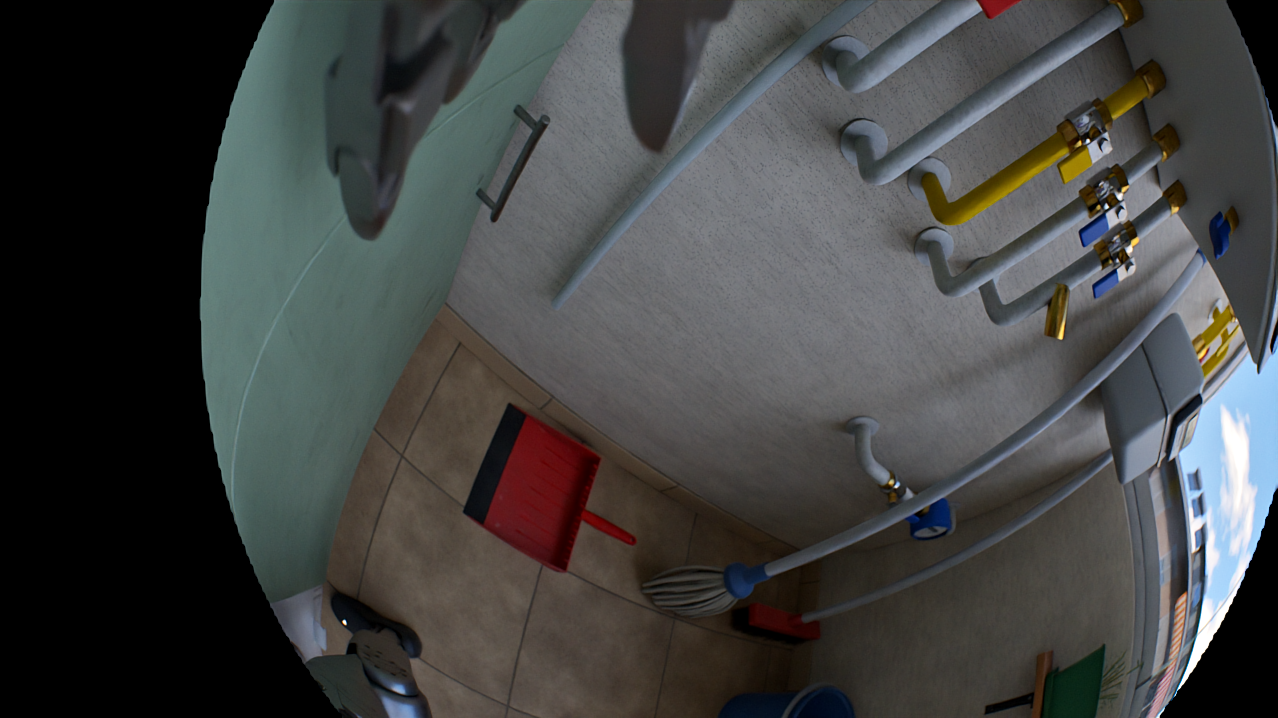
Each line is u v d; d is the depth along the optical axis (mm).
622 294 576
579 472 814
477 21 87
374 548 400
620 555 795
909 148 313
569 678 561
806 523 968
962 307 502
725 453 797
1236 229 132
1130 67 252
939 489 547
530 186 483
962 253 455
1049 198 385
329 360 190
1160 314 369
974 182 399
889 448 716
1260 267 90
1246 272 124
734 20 340
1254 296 111
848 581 1030
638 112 89
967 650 658
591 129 427
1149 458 414
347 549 345
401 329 402
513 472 701
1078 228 396
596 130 428
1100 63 269
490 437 697
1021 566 698
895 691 704
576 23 329
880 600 921
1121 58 252
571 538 709
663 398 714
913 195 423
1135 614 380
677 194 468
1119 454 432
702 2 64
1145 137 292
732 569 720
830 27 304
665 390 698
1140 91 207
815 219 462
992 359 549
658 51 73
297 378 132
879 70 275
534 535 674
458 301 654
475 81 223
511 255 562
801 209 457
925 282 489
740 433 744
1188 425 327
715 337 600
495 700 419
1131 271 291
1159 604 333
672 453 832
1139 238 294
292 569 96
